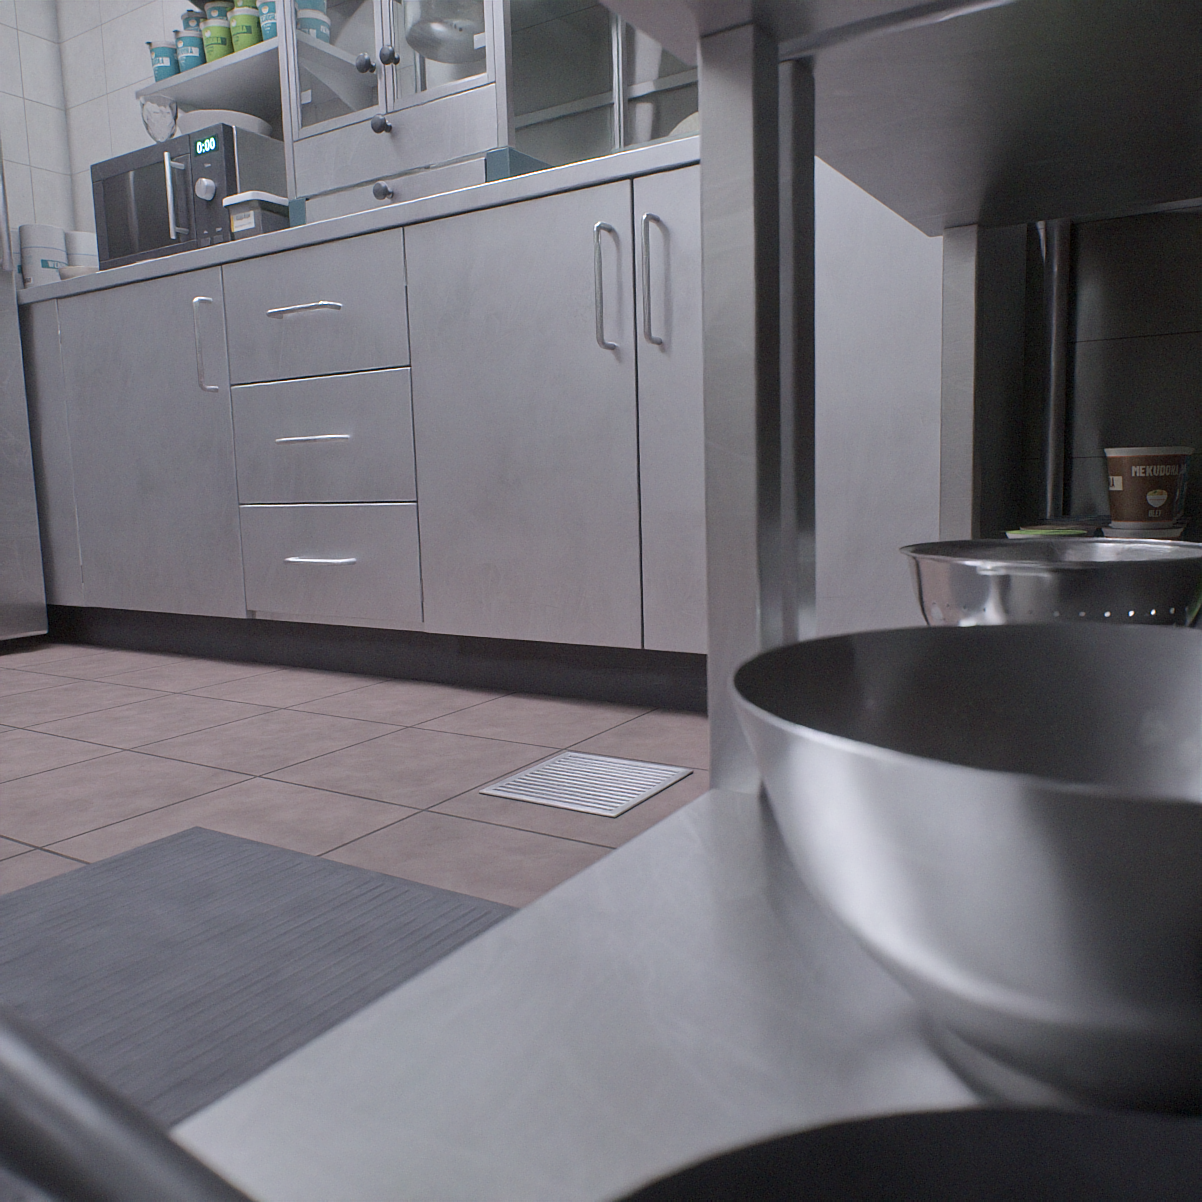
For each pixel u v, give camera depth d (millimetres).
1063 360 1708
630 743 1483
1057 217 1014
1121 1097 289
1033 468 1817
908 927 280
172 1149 197
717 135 570
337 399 1924
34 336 2441
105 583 2406
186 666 2229
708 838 536
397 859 1055
